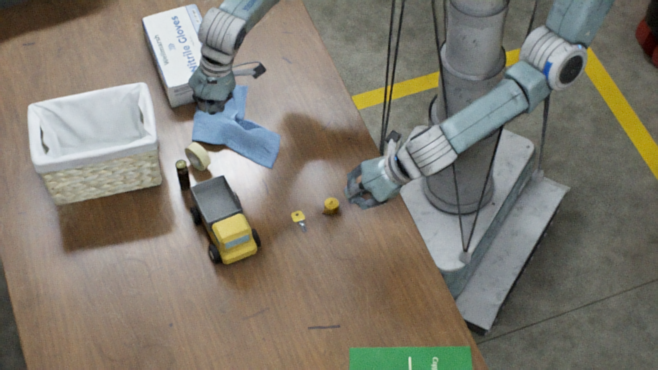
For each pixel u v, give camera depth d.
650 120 3.310
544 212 2.962
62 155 2.283
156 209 2.229
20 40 2.511
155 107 2.384
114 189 2.231
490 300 2.811
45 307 2.102
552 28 2.025
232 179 2.268
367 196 2.235
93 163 2.159
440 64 2.358
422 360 1.990
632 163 3.218
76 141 2.290
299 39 2.488
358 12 3.596
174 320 2.080
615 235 3.075
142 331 2.068
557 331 2.905
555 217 3.115
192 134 2.320
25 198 2.252
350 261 2.147
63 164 2.133
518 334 2.904
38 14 2.558
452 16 2.362
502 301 2.811
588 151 3.247
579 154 3.242
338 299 2.099
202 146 2.319
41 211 2.232
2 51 2.493
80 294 2.117
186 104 2.386
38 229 2.207
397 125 3.320
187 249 2.172
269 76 2.427
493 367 2.850
